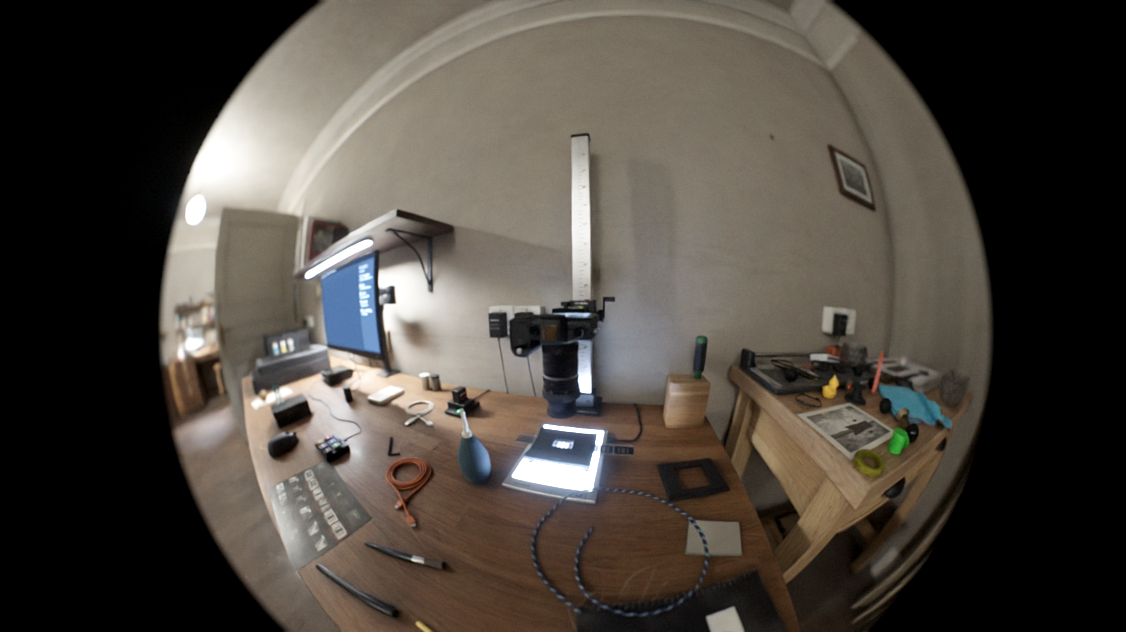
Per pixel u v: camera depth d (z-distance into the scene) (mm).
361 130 750
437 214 707
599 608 125
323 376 600
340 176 836
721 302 574
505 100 581
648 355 641
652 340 632
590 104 537
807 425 231
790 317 527
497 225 668
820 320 497
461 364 778
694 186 533
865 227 366
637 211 581
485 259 694
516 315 623
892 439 90
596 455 406
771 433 380
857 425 174
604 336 658
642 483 334
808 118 338
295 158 787
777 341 548
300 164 920
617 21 400
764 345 561
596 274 634
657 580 157
